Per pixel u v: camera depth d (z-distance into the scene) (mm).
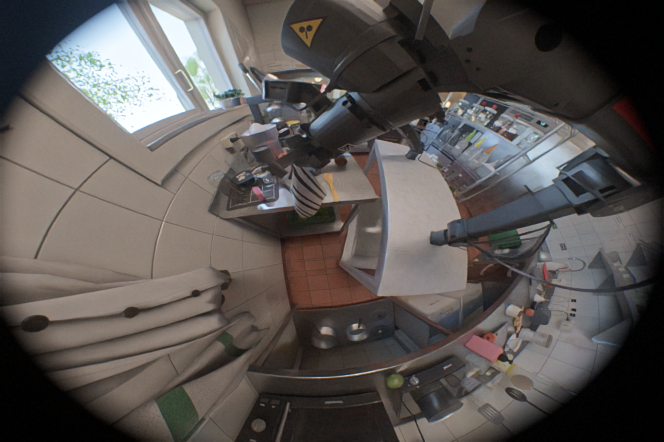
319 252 1154
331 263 1096
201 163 294
